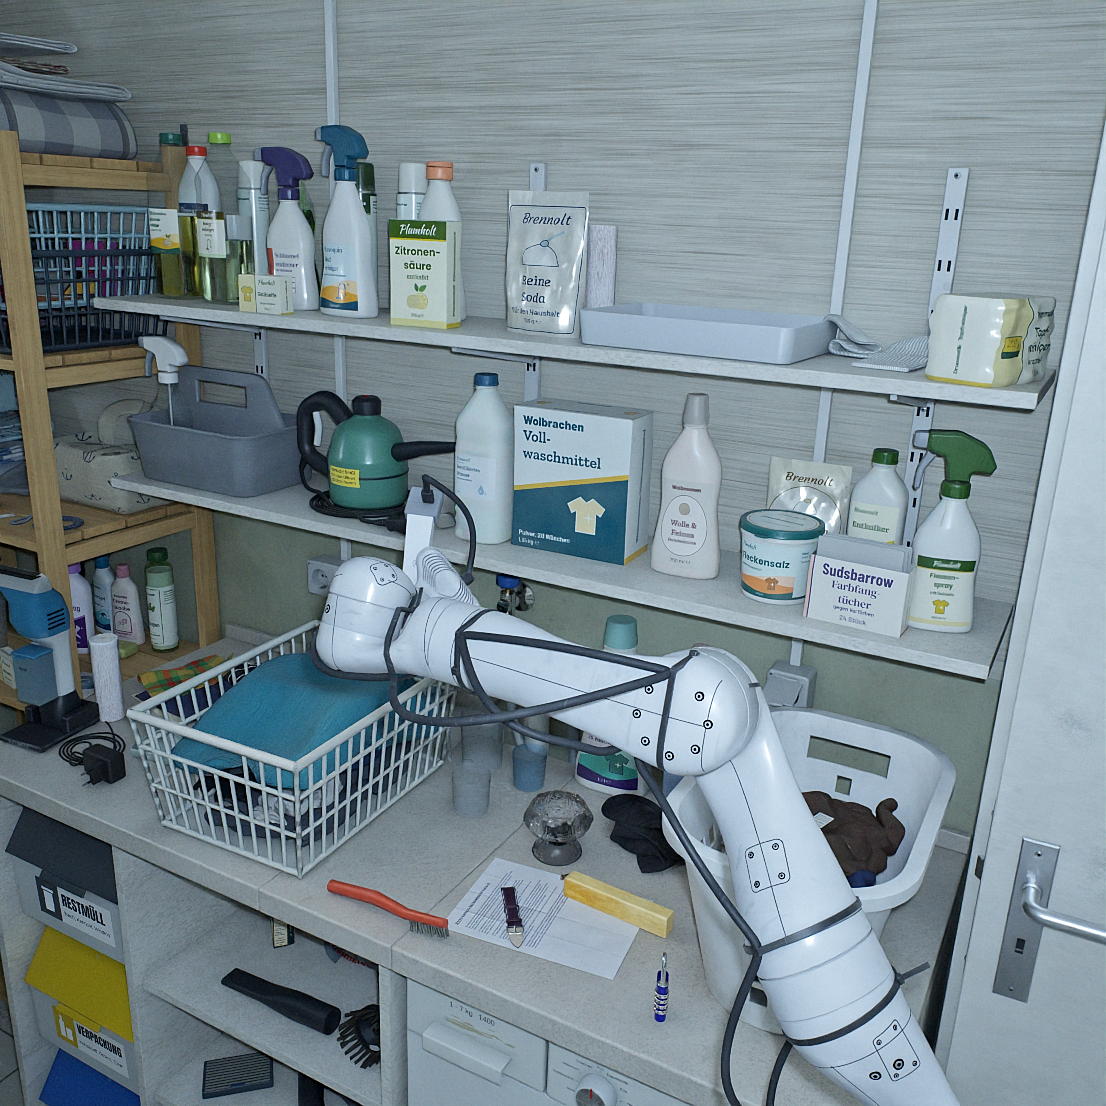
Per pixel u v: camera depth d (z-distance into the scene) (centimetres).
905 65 132.9
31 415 175.6
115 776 164.4
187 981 168.8
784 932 73.4
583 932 134.2
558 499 153.5
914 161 135.2
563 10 152.8
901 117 134.6
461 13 160.7
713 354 129.7
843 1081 73.4
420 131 169.5
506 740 193.5
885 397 144.6
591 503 151.2
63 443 206.1
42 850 177.3
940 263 135.7
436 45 164.2
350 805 154.7
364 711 152.5
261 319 161.7
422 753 174.6
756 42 140.9
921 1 130.2
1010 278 133.3
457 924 134.9
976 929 126.5
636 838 152.4
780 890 75.0
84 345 188.6
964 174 131.7
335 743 140.3
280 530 208.1
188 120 192.6
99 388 223.6
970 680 148.9
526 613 183.9
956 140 132.3
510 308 149.2
